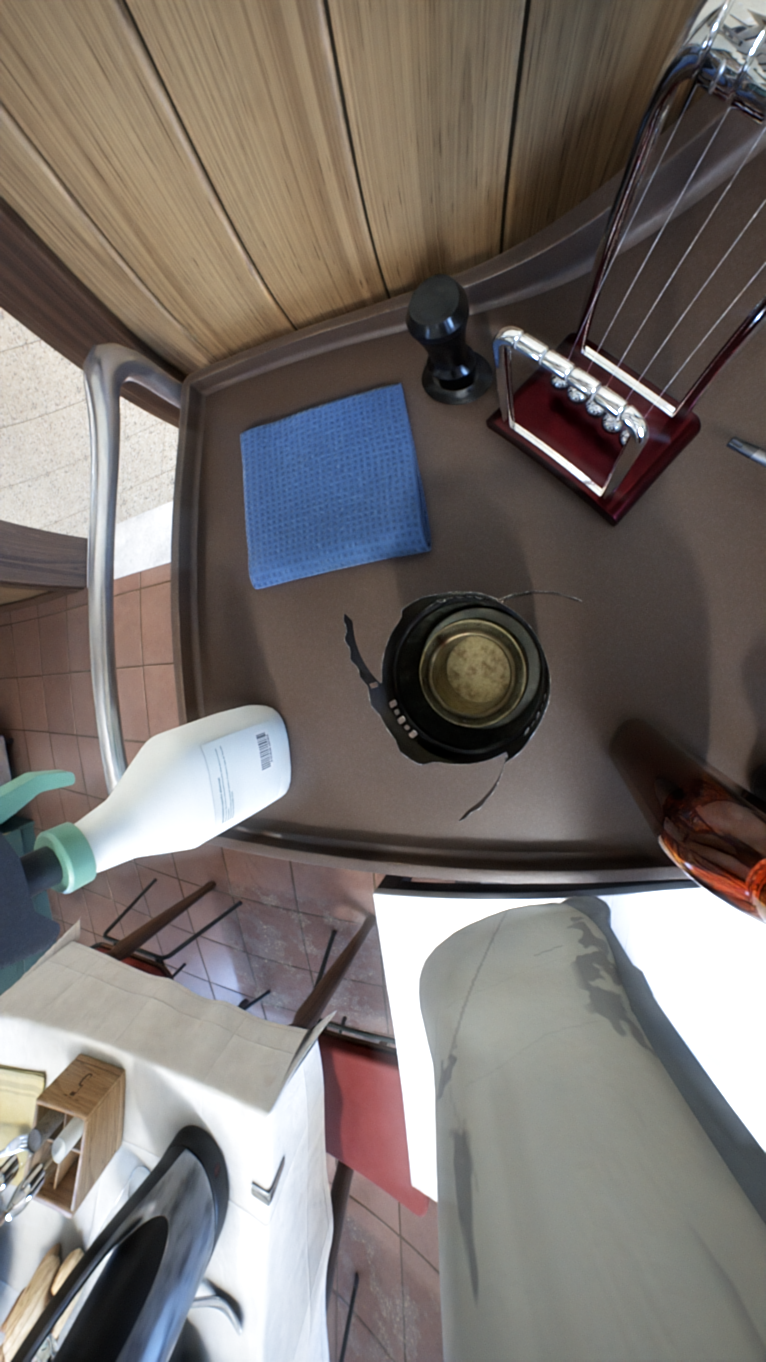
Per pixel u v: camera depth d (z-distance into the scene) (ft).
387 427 1.046
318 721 1.246
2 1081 2.741
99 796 5.696
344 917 4.525
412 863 1.143
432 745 0.911
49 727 5.991
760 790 0.840
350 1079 2.994
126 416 4.769
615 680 0.994
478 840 1.145
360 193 0.902
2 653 6.299
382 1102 2.919
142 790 0.793
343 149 0.844
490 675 1.083
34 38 0.814
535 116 0.847
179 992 2.748
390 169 0.866
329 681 1.221
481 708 0.990
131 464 4.805
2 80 0.854
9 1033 2.714
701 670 0.918
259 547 1.186
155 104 0.827
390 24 0.765
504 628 0.952
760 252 0.799
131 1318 1.844
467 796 1.141
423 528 1.041
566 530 0.986
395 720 0.880
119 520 4.948
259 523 1.181
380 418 1.050
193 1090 2.165
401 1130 2.890
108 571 1.033
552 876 1.021
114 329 1.133
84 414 5.013
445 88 0.807
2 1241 2.745
